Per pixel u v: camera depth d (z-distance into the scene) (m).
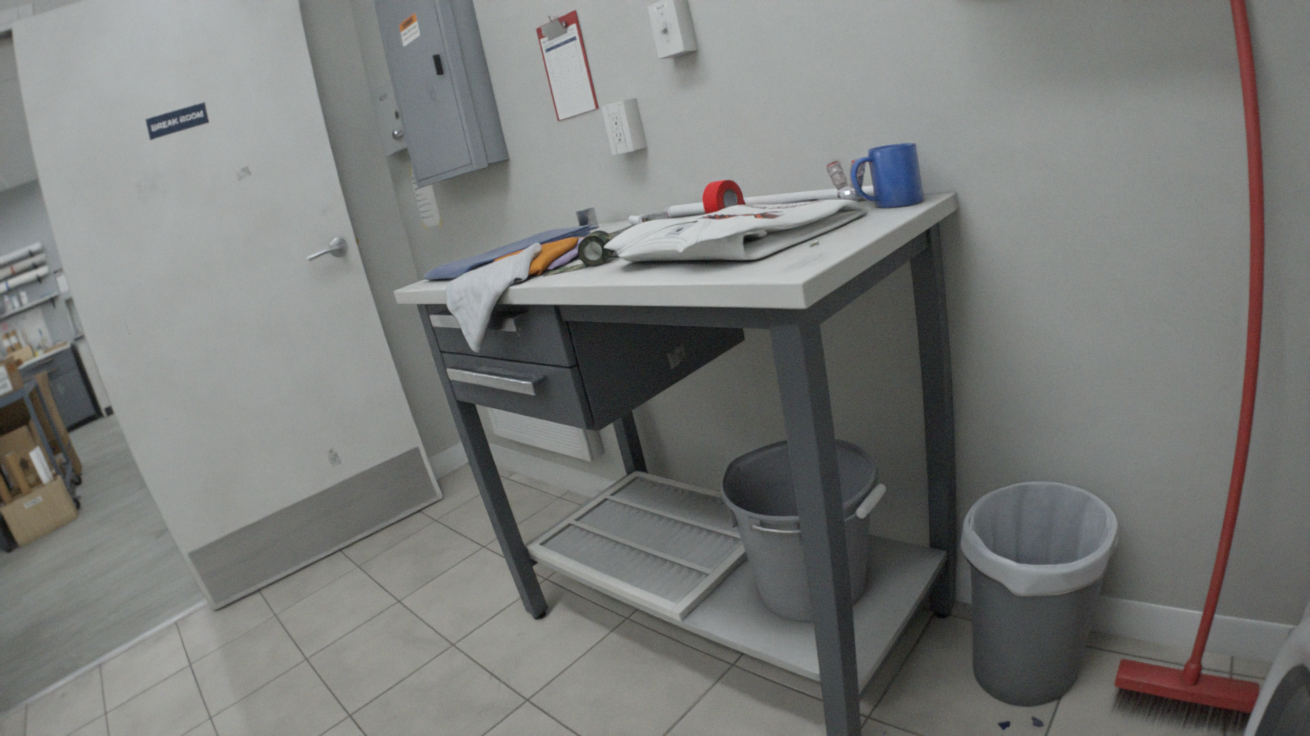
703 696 1.268
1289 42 0.603
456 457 2.625
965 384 1.171
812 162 1.217
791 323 0.746
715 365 1.588
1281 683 0.429
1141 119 0.801
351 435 2.127
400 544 2.112
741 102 1.267
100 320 1.557
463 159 1.763
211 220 1.753
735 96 1.270
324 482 2.076
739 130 1.296
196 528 1.794
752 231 0.826
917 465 1.306
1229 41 0.665
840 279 0.744
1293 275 0.710
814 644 1.088
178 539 1.754
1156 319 0.888
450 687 1.412
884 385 1.294
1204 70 0.707
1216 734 0.789
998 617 0.985
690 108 1.353
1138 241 0.870
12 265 4.866
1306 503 0.772
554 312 1.041
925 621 1.312
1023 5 0.852
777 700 1.212
